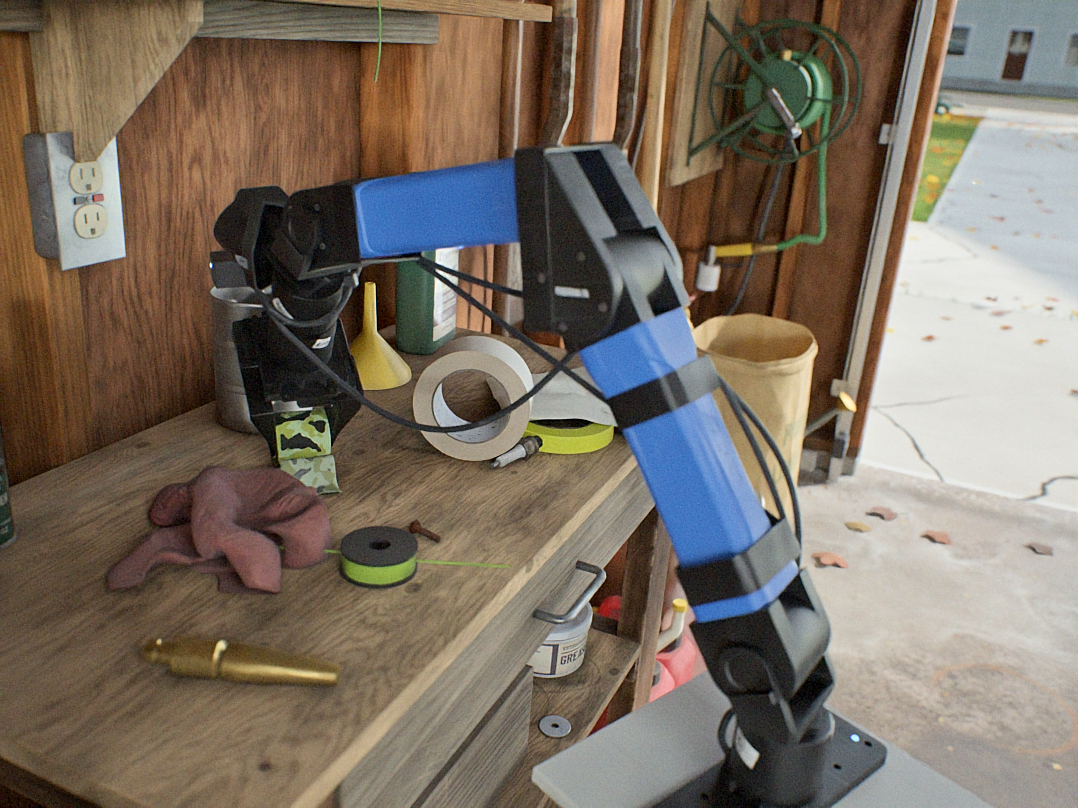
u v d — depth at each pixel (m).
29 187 0.823
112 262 1.036
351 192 0.712
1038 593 2.436
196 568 0.761
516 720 1.054
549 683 1.234
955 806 0.678
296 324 0.799
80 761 0.565
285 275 0.789
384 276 1.443
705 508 0.619
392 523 0.855
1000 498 2.947
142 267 1.076
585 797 0.661
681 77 2.359
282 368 0.862
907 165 2.686
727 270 3.080
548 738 1.139
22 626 0.680
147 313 1.097
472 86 1.652
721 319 2.351
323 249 0.744
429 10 0.965
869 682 2.044
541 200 0.603
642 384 0.618
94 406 1.056
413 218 0.696
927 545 2.632
